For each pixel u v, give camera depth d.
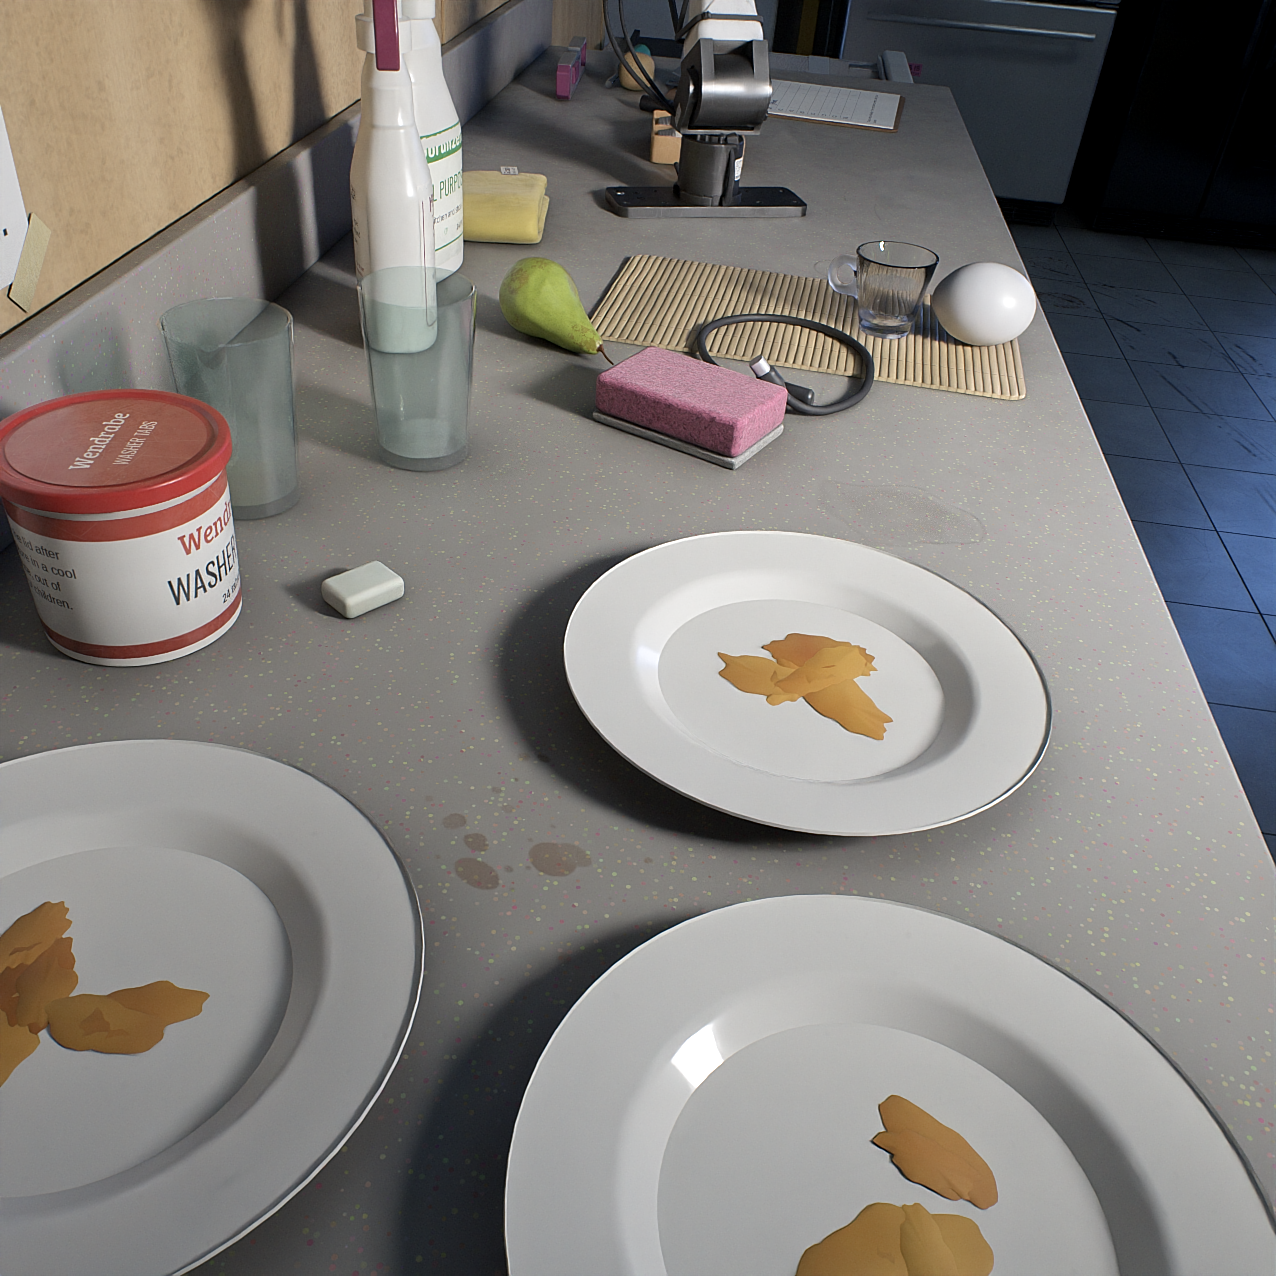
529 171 1.254
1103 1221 0.356
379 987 0.391
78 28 0.650
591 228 1.112
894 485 0.740
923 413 0.830
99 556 0.503
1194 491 2.763
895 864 0.477
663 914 0.448
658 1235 0.343
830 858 0.477
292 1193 0.331
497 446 0.744
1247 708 2.096
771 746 0.523
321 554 0.630
